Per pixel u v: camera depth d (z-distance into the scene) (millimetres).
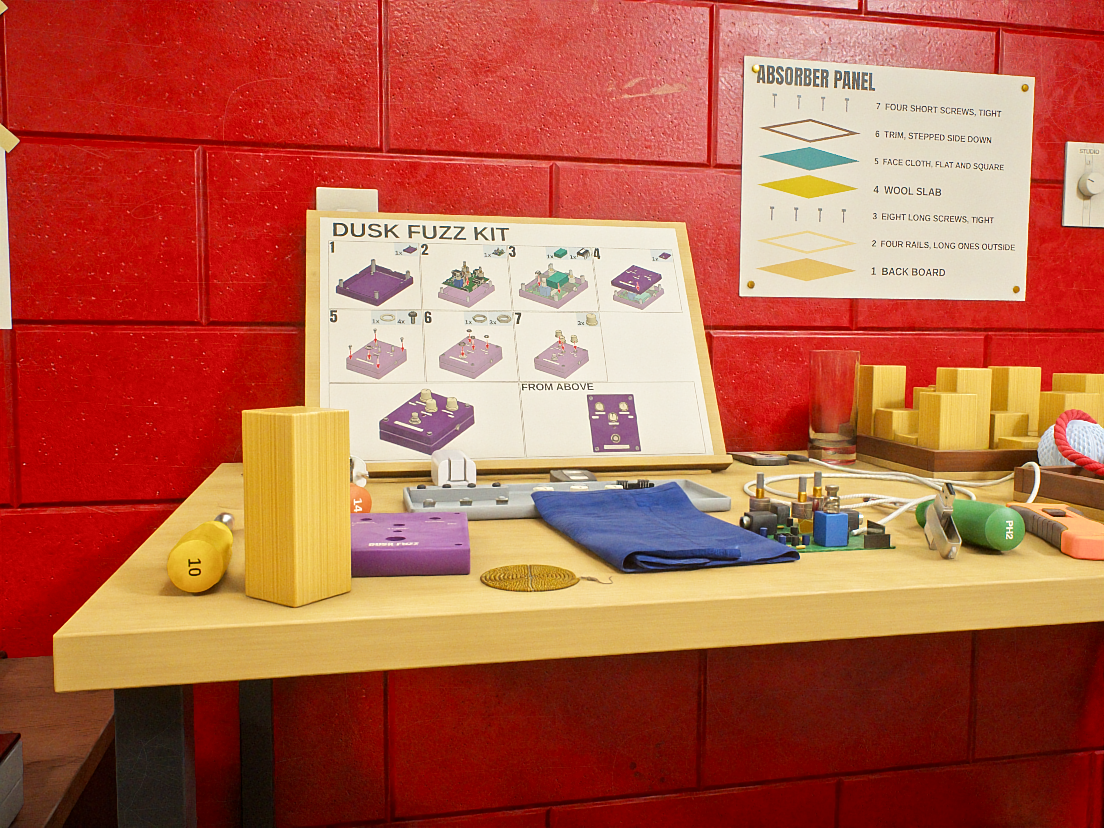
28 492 1055
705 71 1185
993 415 1057
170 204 1064
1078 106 1302
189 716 527
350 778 1157
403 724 1166
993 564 620
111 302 1058
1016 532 640
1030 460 997
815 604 551
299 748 1141
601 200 1169
